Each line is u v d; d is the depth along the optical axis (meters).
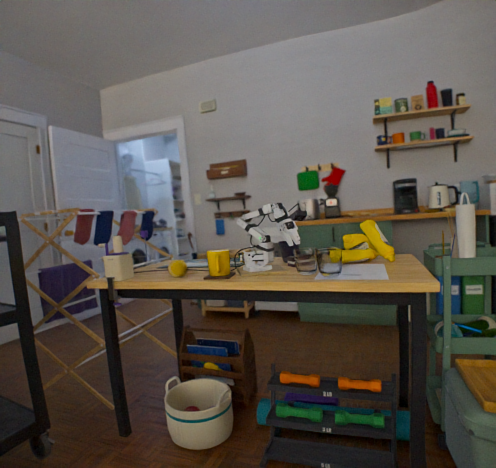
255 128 3.205
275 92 3.102
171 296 1.233
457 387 0.971
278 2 2.411
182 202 5.930
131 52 3.024
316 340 2.330
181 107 3.472
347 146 2.919
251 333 2.561
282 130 3.112
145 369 2.065
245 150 3.262
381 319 2.530
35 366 1.216
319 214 2.838
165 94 3.526
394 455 1.094
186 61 3.311
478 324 1.218
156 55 3.131
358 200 2.928
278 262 1.465
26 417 1.243
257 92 3.164
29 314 1.210
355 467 1.040
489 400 0.874
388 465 1.049
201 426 1.251
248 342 1.629
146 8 2.367
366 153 2.868
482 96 2.499
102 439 1.369
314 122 3.001
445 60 2.565
